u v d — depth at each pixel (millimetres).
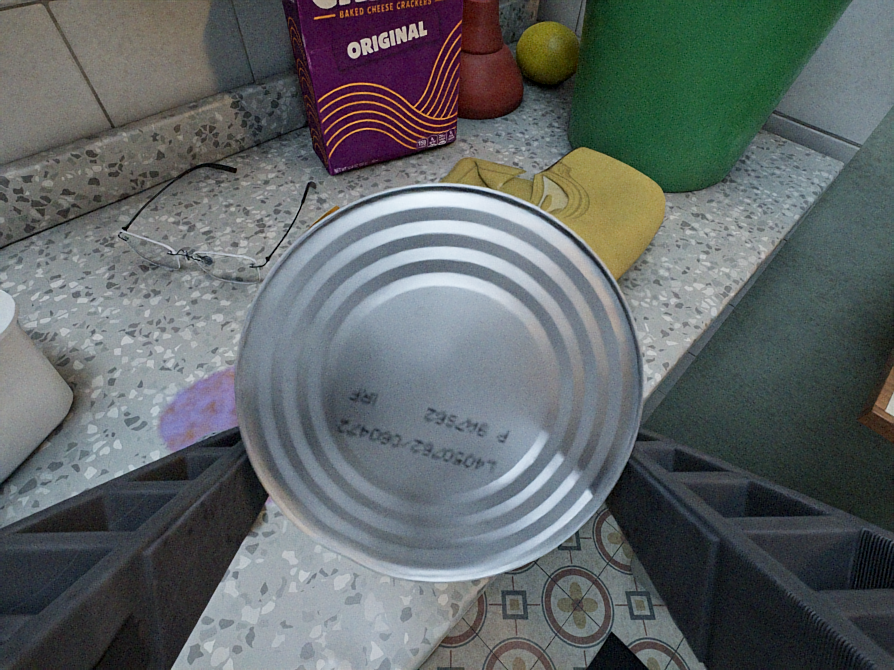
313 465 90
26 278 412
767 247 480
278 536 292
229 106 503
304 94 491
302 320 86
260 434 88
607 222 386
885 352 694
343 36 428
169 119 470
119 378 355
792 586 52
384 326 86
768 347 822
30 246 436
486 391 88
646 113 465
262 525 296
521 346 87
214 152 520
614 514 97
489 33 568
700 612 66
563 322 87
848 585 67
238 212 478
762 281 766
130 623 57
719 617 64
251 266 395
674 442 98
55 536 62
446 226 84
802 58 422
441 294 86
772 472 968
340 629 264
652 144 485
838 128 591
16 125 406
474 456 90
